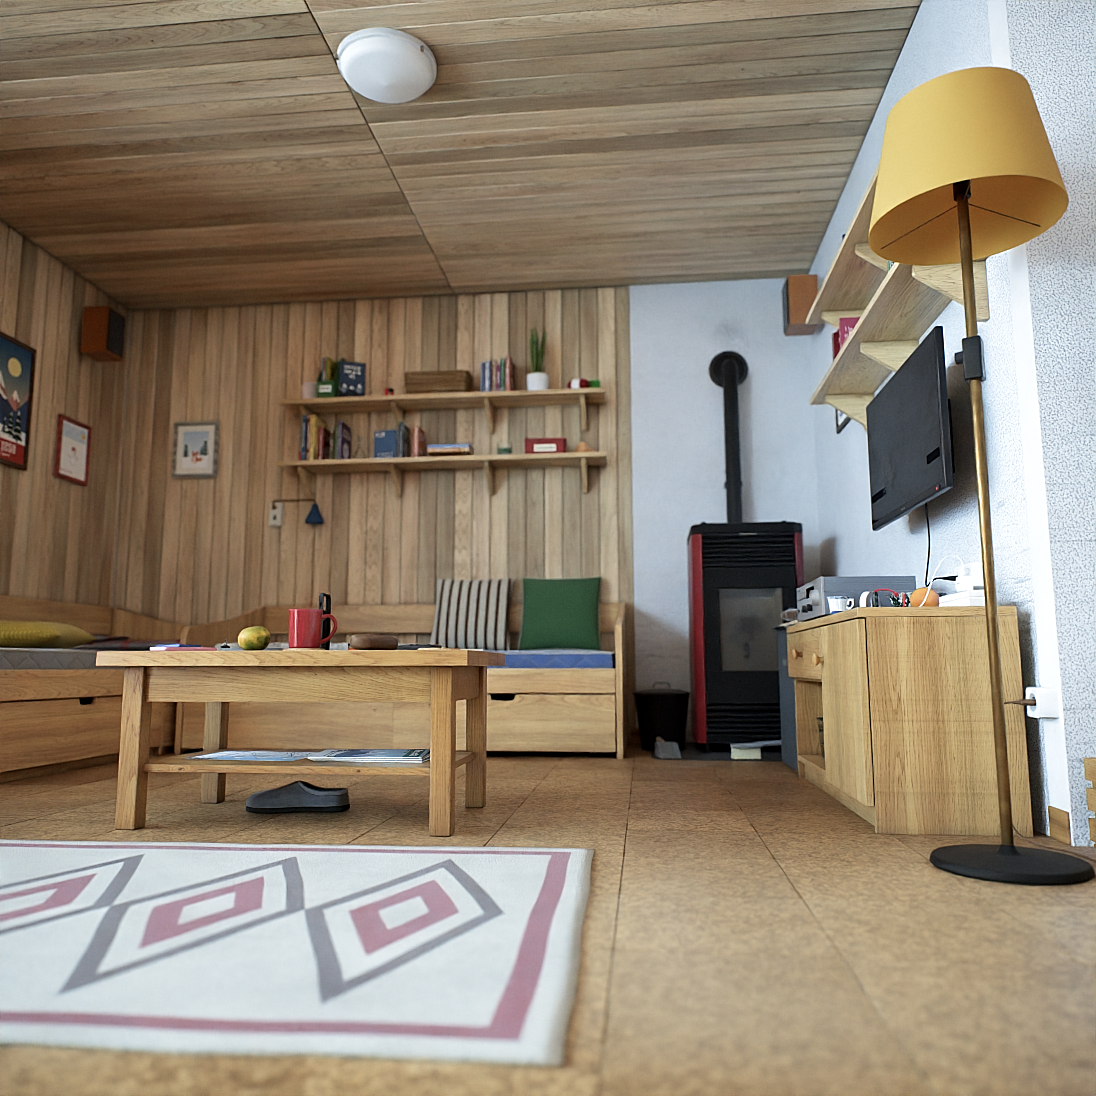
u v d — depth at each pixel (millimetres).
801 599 2931
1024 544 2090
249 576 4842
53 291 4460
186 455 4968
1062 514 1965
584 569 4638
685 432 4674
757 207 4000
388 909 1375
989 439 2289
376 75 2988
